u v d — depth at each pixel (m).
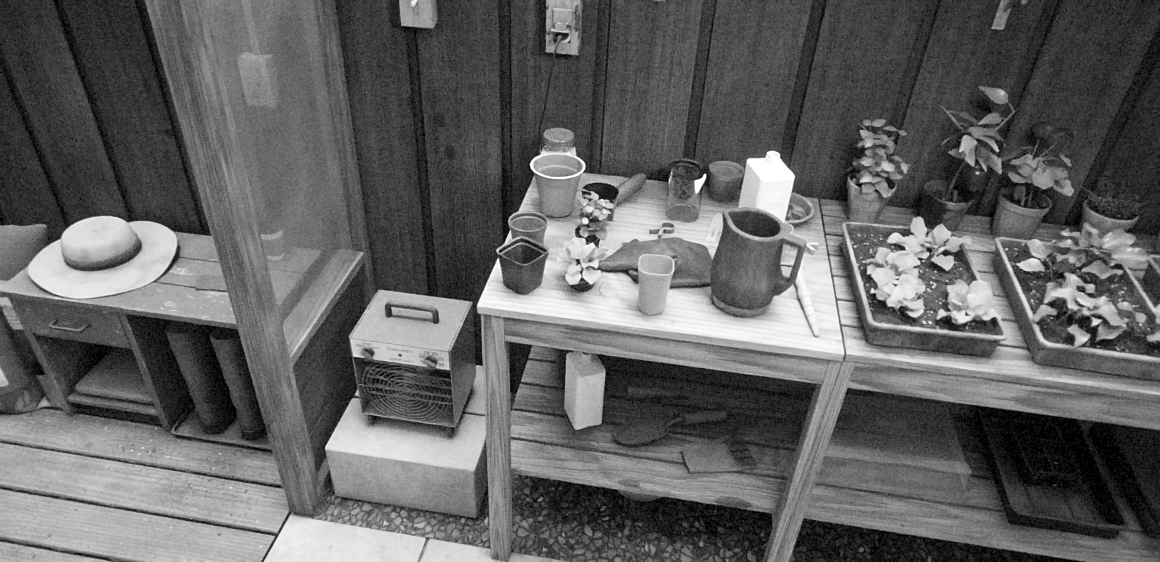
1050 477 1.808
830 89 1.733
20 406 2.295
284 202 2.163
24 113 2.145
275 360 1.739
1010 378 1.382
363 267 2.201
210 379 2.170
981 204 1.833
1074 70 1.627
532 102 1.869
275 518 2.046
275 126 2.025
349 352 2.225
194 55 1.320
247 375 2.122
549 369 2.092
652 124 1.851
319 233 2.206
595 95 1.844
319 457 2.111
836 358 1.414
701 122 1.828
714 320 1.469
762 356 1.448
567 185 1.682
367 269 2.209
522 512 2.086
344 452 1.983
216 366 2.187
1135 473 1.785
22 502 2.059
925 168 1.804
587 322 1.460
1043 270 1.493
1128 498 1.796
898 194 1.852
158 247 2.161
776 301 1.524
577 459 1.845
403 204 2.101
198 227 2.267
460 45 1.814
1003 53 1.631
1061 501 1.788
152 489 2.106
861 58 1.683
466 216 2.090
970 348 1.398
